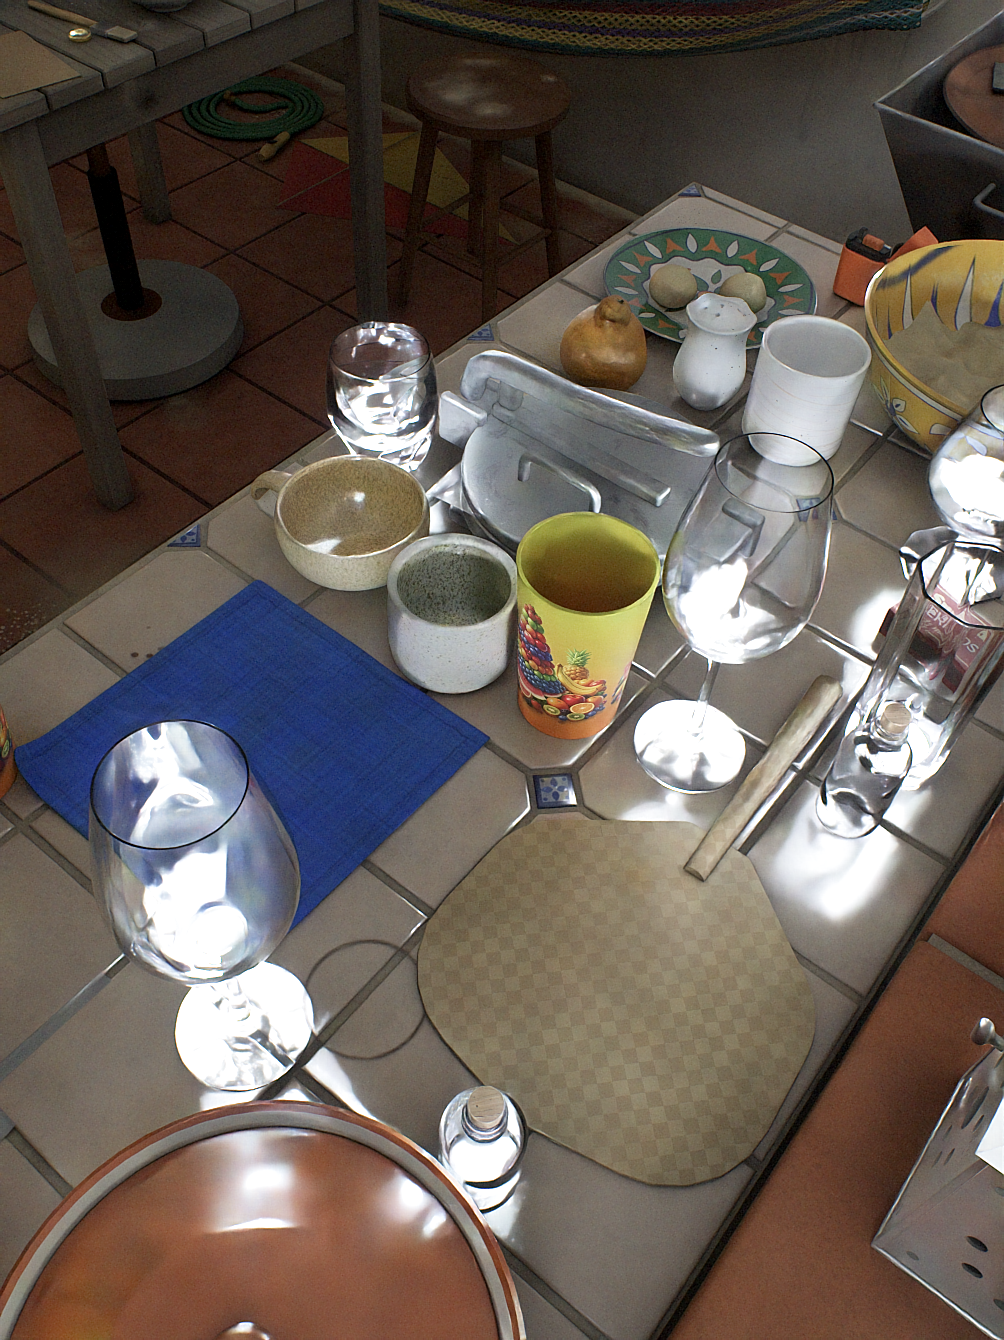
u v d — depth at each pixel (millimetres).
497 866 653
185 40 1590
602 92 2612
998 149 1098
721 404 917
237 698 723
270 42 1777
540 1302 520
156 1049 584
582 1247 535
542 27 2205
